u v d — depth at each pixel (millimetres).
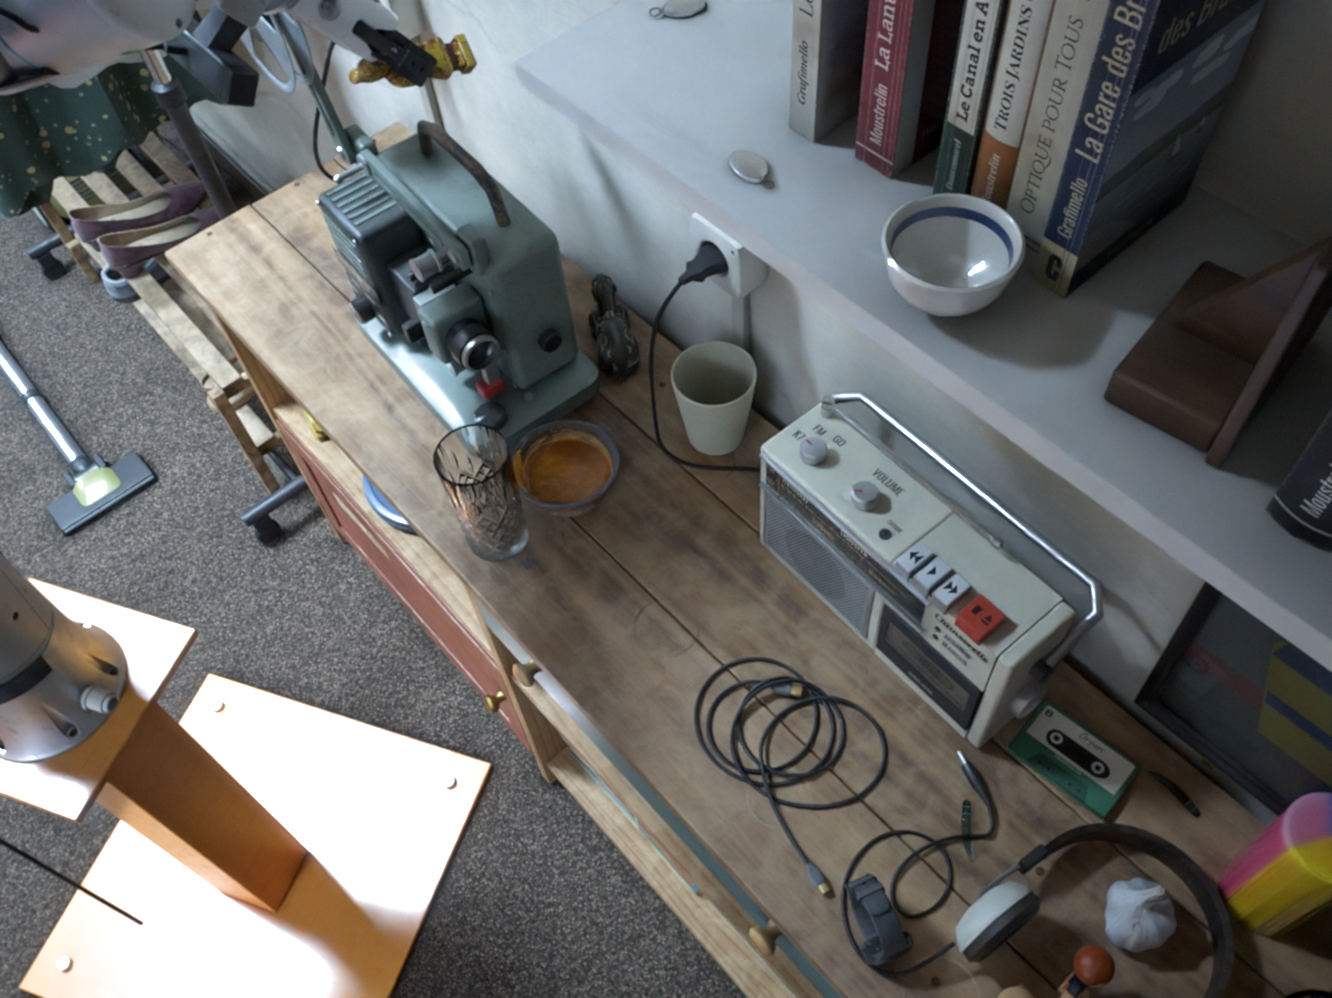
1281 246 649
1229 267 642
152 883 1761
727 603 1167
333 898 1730
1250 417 546
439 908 1725
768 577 1181
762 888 1007
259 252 1502
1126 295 635
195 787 1437
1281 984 938
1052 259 626
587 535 1224
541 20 1188
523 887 1734
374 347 1369
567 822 1786
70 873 1790
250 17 923
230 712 1914
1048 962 958
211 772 1464
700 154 724
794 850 1023
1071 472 584
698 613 1163
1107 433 584
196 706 1924
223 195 1602
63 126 1793
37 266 2573
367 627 2002
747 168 705
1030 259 645
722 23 799
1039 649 938
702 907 1619
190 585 2074
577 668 1137
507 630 1182
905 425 1079
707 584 1181
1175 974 947
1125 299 634
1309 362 601
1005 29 569
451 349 1174
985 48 584
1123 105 533
